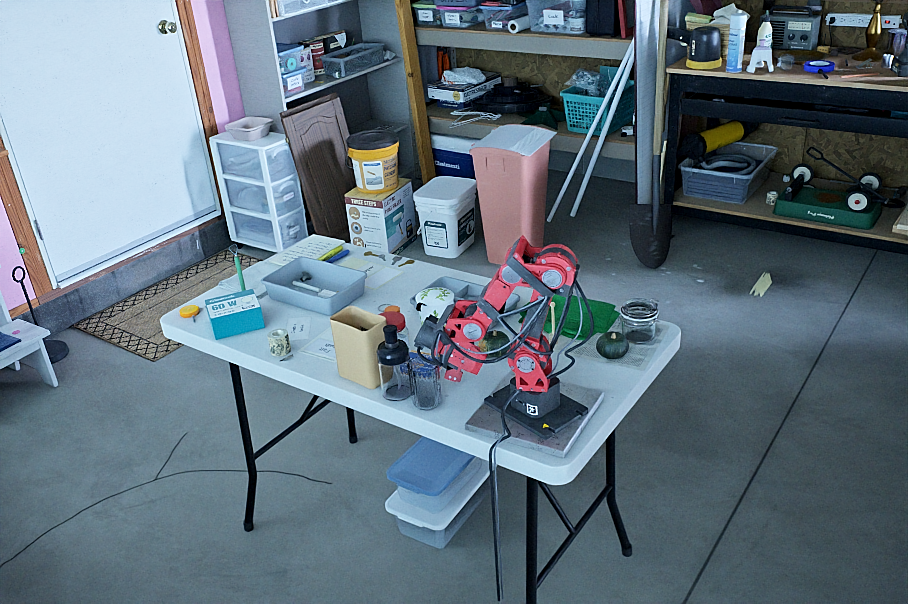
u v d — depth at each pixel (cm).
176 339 217.7
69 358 352.2
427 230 408.5
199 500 267.5
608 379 181.4
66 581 240.8
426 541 244.6
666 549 235.3
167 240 409.5
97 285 383.3
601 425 167.5
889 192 394.7
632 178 483.2
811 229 370.7
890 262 375.7
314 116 412.6
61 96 349.2
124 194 384.3
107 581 239.6
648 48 377.7
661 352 189.3
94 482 279.1
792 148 424.0
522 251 153.4
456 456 242.9
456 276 230.0
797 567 226.4
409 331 205.5
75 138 358.5
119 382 332.9
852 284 360.5
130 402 319.7
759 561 229.1
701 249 400.7
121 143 377.1
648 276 380.3
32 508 269.8
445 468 238.5
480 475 250.5
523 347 160.8
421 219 407.1
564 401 171.2
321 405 262.8
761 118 359.5
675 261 391.5
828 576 223.0
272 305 222.6
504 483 264.4
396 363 174.9
